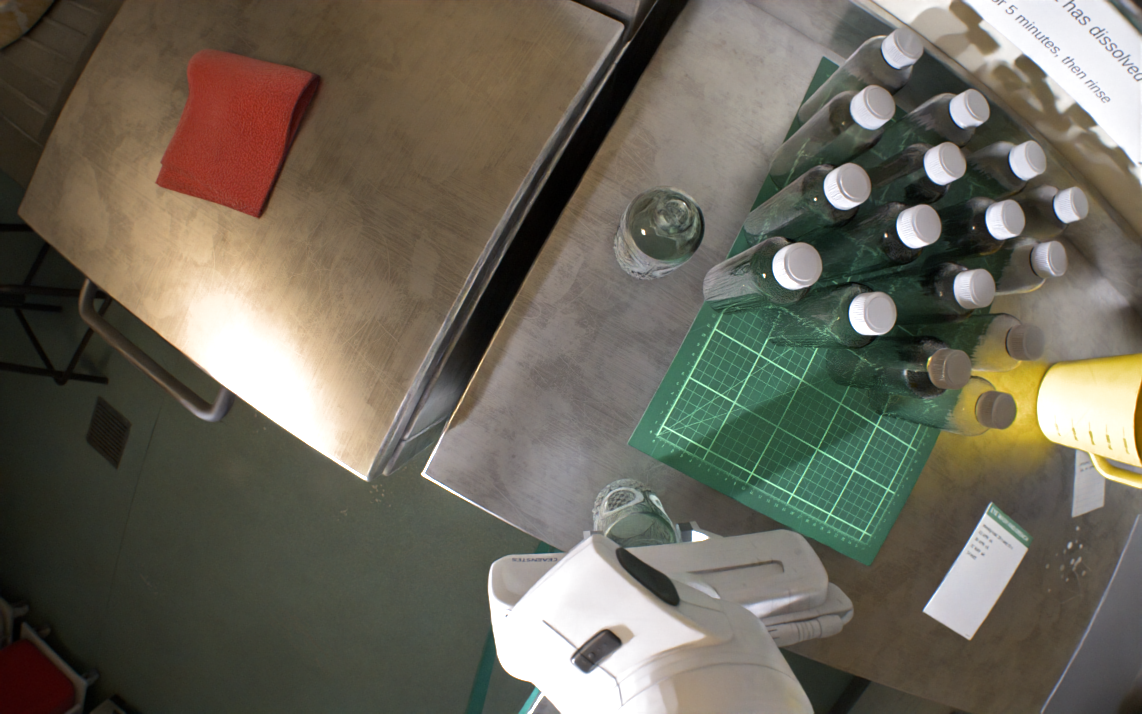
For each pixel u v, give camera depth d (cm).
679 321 44.5
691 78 44.5
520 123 40.5
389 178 40.5
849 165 28.7
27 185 44.5
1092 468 44.4
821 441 44.2
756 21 44.5
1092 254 43.1
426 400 44.8
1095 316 44.5
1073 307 44.5
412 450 49.9
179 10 40.5
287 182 40.5
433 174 40.5
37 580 134.5
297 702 134.5
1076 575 44.5
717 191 44.5
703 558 27.5
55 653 122.9
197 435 134.5
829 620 21.6
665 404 44.2
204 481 134.5
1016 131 37.3
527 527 44.5
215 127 39.3
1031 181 41.4
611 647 16.9
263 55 40.5
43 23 45.3
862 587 44.5
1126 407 32.0
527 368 44.5
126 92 40.5
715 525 44.5
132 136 40.5
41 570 134.5
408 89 40.5
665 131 44.5
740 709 13.4
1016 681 44.5
